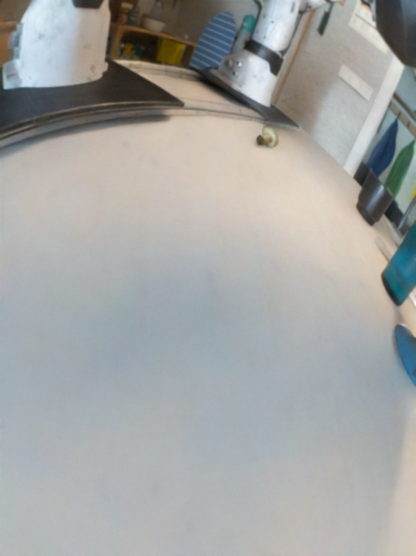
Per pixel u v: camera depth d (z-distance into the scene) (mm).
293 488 105
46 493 65
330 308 211
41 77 197
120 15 1060
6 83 177
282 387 141
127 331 123
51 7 152
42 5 145
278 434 122
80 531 63
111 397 101
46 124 192
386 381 189
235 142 367
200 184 239
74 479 75
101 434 90
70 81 222
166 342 129
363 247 371
